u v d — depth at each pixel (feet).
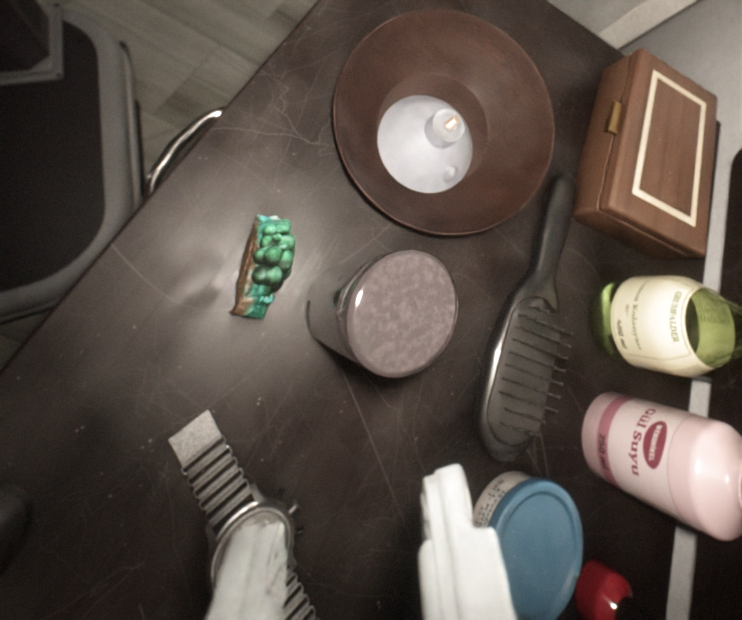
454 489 0.401
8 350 2.467
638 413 1.121
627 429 1.102
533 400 1.118
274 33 3.753
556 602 0.933
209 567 0.797
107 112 2.412
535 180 1.256
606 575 1.043
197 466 0.853
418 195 1.204
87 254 2.176
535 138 1.350
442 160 1.203
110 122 2.404
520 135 1.374
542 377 1.097
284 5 3.879
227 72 3.480
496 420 1.063
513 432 1.070
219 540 0.814
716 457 0.940
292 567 0.856
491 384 1.101
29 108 2.270
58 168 2.239
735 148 1.894
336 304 0.723
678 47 2.716
